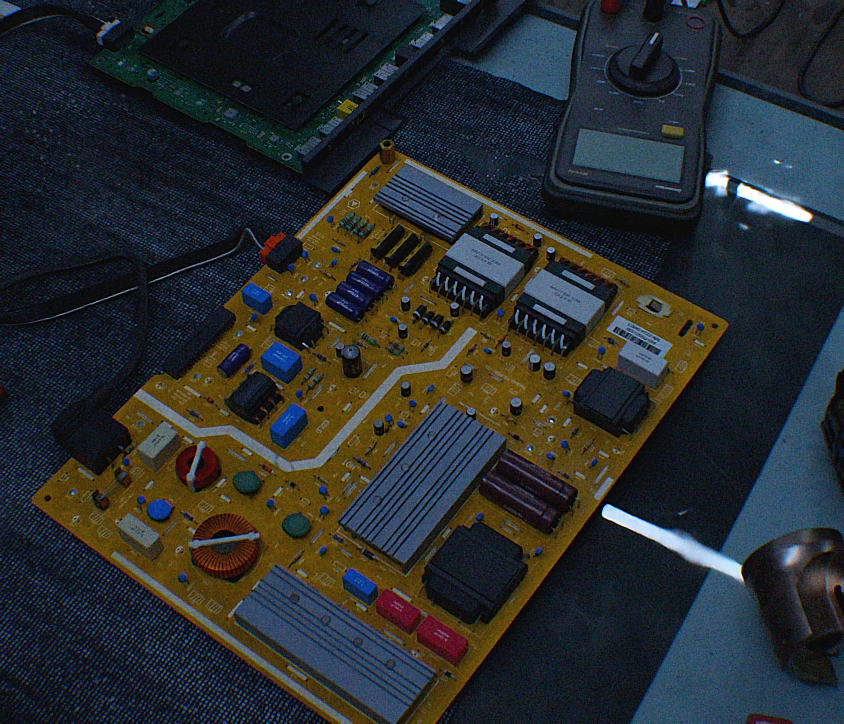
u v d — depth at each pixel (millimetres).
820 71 1004
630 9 879
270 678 630
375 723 614
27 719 624
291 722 620
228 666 638
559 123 820
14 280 776
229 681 634
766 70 1006
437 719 615
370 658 623
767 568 619
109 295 777
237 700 628
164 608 658
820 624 598
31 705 628
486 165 833
